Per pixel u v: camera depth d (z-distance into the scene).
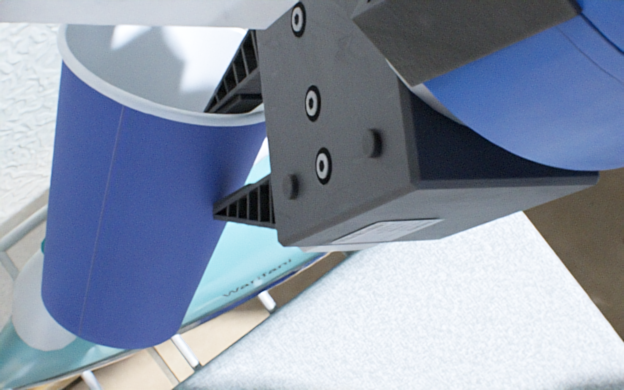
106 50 0.433
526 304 0.698
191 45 0.443
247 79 0.371
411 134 0.251
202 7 0.219
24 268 0.596
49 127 0.706
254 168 0.653
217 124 0.379
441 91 0.220
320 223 0.288
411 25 0.208
